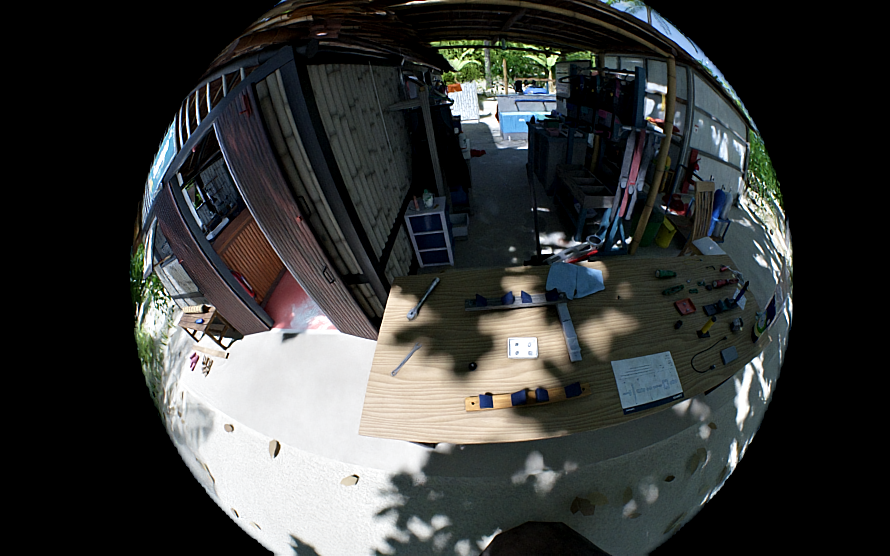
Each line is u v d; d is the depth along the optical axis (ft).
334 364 5.783
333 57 2.655
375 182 4.990
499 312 3.256
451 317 3.297
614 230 6.609
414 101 5.327
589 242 6.178
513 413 2.302
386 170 5.599
